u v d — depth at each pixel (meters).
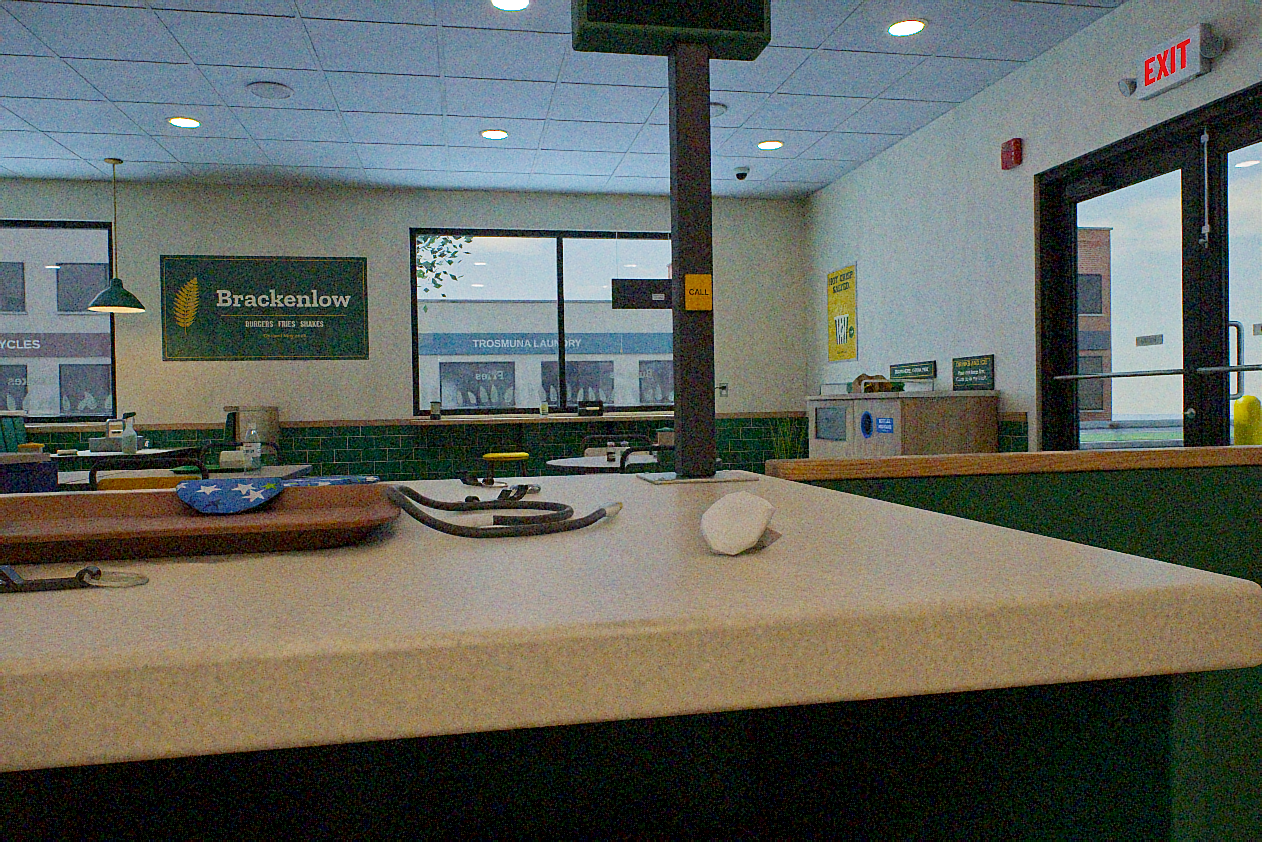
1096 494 1.136
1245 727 1.181
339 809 0.972
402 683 0.325
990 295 4.863
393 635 0.329
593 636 0.339
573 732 1.019
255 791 0.741
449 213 6.930
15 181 6.364
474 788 0.999
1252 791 1.185
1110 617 0.380
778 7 3.834
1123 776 0.458
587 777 1.023
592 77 4.608
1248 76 3.253
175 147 5.687
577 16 0.941
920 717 0.663
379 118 5.194
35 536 0.478
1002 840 0.564
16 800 0.351
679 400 0.980
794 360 7.470
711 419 0.978
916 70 4.591
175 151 5.773
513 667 0.333
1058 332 4.448
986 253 4.892
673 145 0.984
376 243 6.831
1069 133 4.210
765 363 7.423
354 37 4.063
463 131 5.465
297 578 0.444
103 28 3.922
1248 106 3.329
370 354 6.831
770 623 0.352
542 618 0.350
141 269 6.524
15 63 4.292
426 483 1.006
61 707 0.304
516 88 4.747
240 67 4.384
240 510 0.701
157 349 6.550
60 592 0.419
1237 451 1.170
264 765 0.775
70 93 4.704
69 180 6.424
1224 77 3.354
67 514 0.702
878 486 1.080
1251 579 1.181
